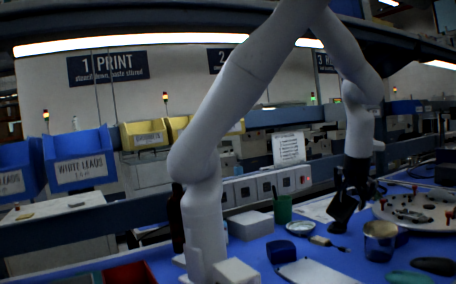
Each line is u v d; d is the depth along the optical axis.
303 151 1.171
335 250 0.738
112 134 0.845
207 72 4.618
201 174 0.597
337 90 5.810
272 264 0.723
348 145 0.695
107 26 0.582
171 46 4.332
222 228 0.655
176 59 4.391
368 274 0.591
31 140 0.587
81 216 0.851
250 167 4.024
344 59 0.539
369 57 1.161
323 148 4.660
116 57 4.022
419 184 1.189
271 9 0.700
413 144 1.512
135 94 4.219
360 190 0.729
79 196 1.639
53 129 3.823
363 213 0.965
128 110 4.209
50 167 0.539
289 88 5.293
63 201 1.551
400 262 0.605
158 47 4.255
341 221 0.783
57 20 0.525
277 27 0.445
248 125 1.021
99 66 3.946
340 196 0.808
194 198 0.638
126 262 0.853
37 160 0.630
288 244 0.735
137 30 0.652
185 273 0.745
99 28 0.617
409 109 1.262
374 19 0.968
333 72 5.699
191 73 4.515
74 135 0.796
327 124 5.077
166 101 4.226
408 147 1.490
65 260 1.237
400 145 1.450
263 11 0.711
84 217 0.854
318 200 1.204
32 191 0.530
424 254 0.610
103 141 0.732
